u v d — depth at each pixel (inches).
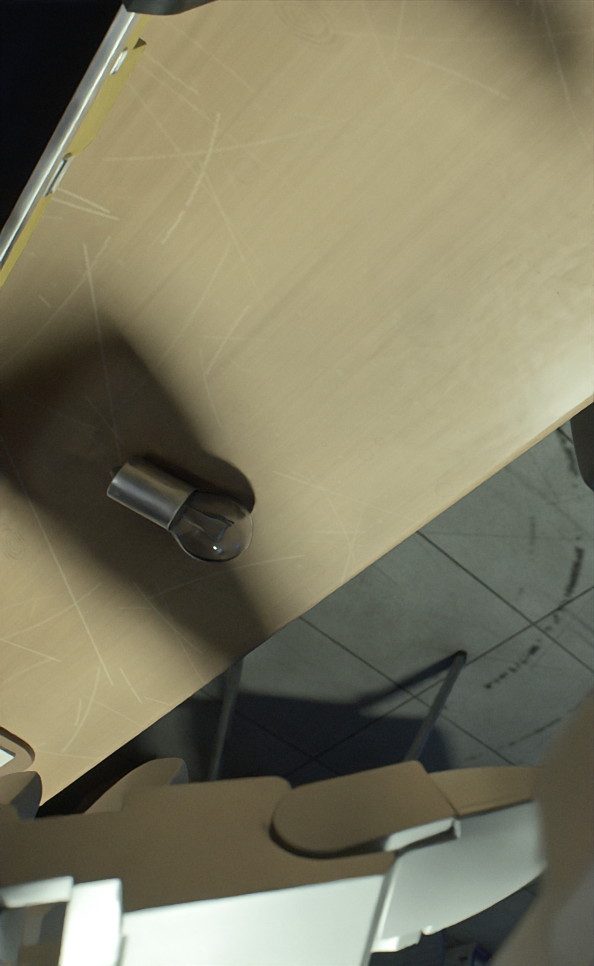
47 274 9.76
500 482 56.22
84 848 4.55
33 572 12.51
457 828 5.55
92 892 4.39
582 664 65.97
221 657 13.40
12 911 4.32
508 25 8.07
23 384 10.64
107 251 9.57
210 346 10.21
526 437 10.76
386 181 8.98
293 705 70.35
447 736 71.81
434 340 10.03
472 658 66.13
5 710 14.41
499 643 65.03
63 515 11.85
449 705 69.48
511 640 64.79
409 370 10.28
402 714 70.40
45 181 7.69
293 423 10.79
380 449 10.97
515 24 8.07
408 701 69.42
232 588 12.52
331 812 5.25
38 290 9.88
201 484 11.43
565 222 9.15
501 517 57.92
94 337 10.21
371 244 9.38
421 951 56.71
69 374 10.52
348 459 11.08
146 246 9.51
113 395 10.67
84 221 9.38
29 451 11.23
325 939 4.92
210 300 9.86
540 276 9.51
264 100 8.56
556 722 70.12
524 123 8.58
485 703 69.14
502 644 65.08
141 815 4.84
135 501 10.78
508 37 8.13
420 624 64.22
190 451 11.12
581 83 8.34
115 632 13.17
